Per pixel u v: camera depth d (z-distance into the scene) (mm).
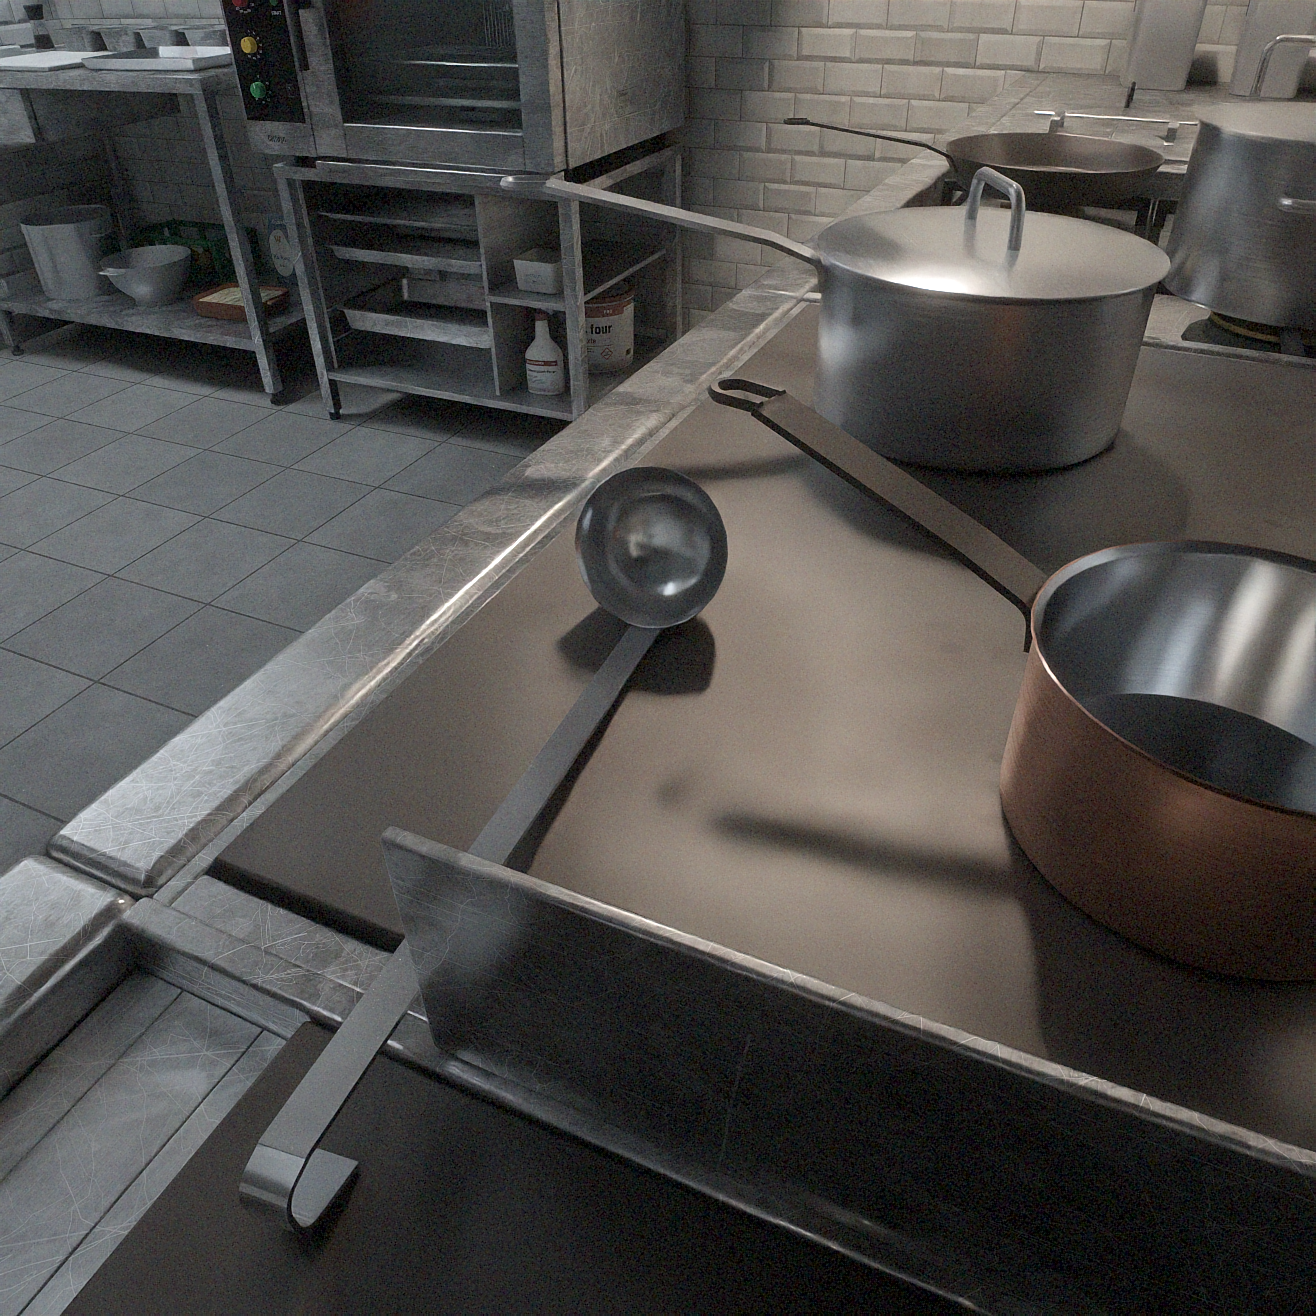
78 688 1958
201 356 3446
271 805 419
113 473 2723
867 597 539
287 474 2698
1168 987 342
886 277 610
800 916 369
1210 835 314
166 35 2997
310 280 2746
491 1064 318
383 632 522
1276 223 849
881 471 427
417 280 3015
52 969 358
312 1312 270
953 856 392
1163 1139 206
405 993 321
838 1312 269
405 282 3033
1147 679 458
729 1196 291
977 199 683
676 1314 269
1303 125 834
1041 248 633
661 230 2968
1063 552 574
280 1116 285
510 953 275
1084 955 353
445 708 469
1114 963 351
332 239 2756
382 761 440
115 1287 275
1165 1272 231
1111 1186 222
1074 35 2289
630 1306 271
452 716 464
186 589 2243
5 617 2163
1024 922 366
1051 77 2273
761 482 648
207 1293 274
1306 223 836
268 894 391
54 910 377
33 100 2847
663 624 514
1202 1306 233
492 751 444
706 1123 282
